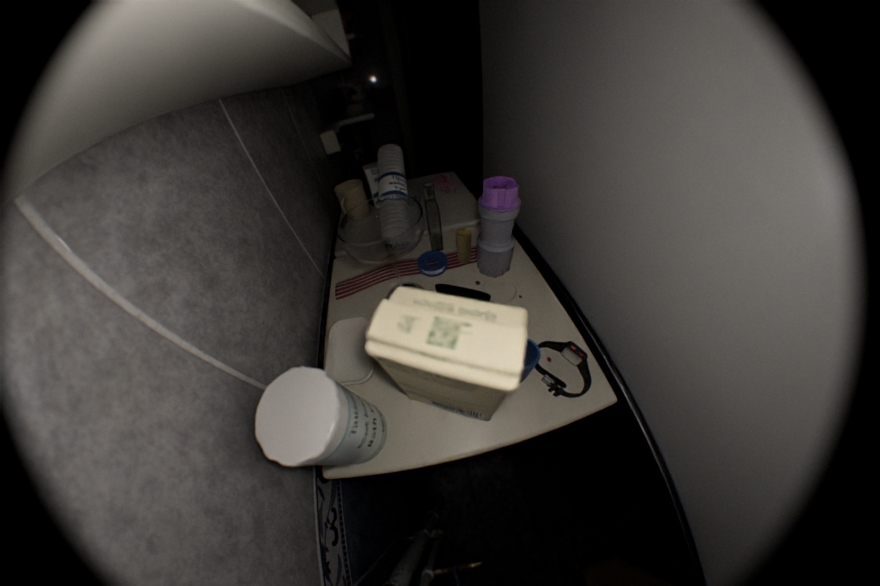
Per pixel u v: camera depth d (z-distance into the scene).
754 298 0.110
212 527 0.088
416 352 0.145
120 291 0.085
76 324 0.055
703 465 0.151
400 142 1.551
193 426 0.113
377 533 0.304
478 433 0.240
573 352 0.254
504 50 0.365
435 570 0.319
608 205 0.277
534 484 0.746
